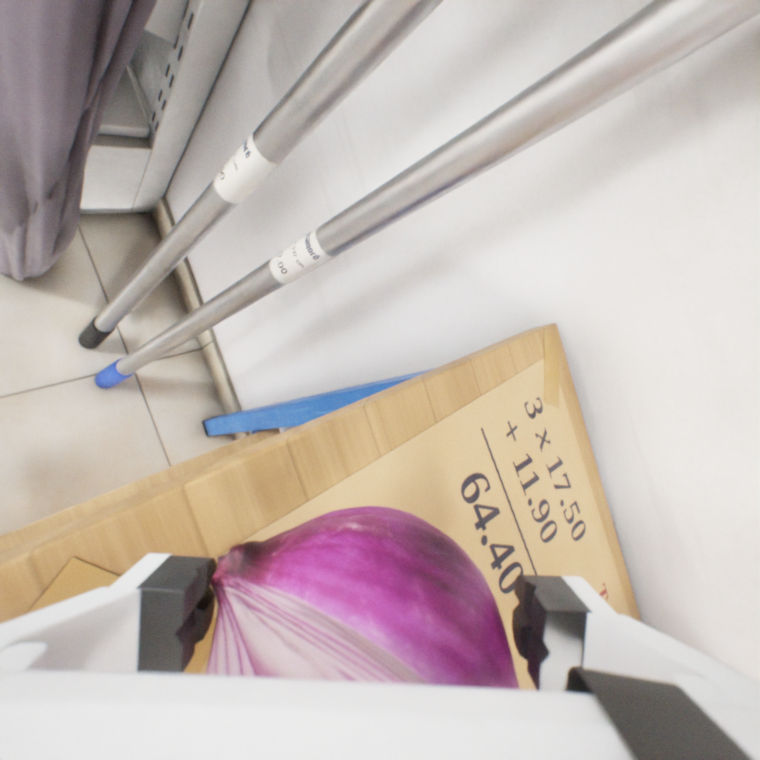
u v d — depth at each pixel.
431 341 0.442
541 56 0.289
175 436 0.875
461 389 0.242
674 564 0.327
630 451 0.325
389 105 0.391
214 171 0.670
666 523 0.322
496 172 0.336
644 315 0.290
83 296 0.806
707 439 0.285
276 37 0.474
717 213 0.248
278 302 0.645
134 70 0.659
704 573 0.313
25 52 0.334
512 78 0.307
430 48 0.346
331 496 0.180
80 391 0.784
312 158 0.491
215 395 0.937
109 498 0.551
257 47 0.503
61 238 0.605
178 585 0.083
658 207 0.267
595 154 0.283
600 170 0.284
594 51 0.211
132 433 0.827
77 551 0.125
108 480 0.793
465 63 0.328
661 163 0.259
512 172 0.327
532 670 0.088
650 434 0.311
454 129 0.351
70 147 0.424
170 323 0.897
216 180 0.372
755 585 0.292
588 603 0.087
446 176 0.275
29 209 0.524
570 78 0.218
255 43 0.504
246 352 0.784
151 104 0.652
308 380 0.649
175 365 0.893
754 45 0.220
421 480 0.213
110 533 0.130
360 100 0.414
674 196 0.260
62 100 0.364
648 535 0.335
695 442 0.291
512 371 0.276
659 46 0.197
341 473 0.185
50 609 0.073
